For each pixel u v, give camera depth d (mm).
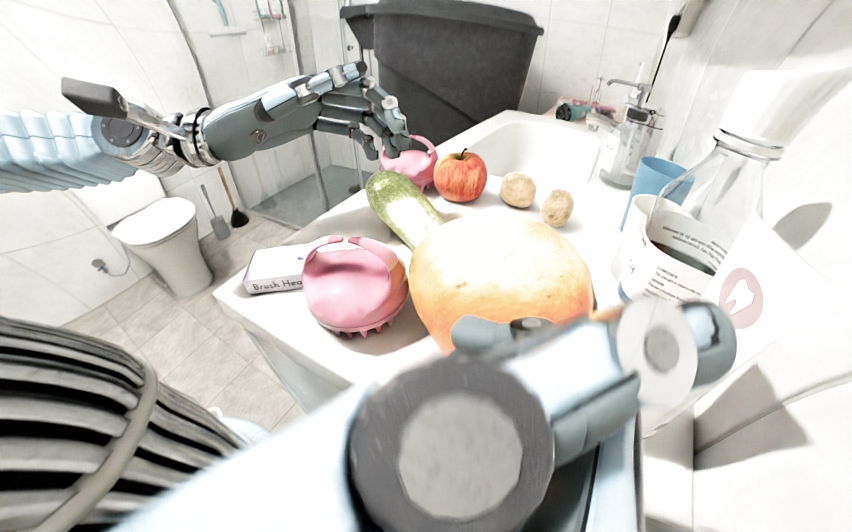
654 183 314
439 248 200
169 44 1246
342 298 226
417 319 274
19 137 225
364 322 229
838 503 98
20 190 260
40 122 227
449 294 180
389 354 246
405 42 915
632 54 1248
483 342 107
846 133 145
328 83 254
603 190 486
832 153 147
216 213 1878
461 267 180
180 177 1562
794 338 134
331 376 244
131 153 235
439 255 196
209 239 1823
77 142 230
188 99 1424
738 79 289
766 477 121
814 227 142
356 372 232
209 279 1498
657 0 1063
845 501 97
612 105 1458
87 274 1265
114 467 314
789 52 218
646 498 161
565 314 163
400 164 418
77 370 307
